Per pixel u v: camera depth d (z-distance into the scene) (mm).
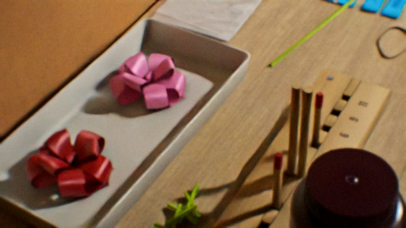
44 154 826
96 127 859
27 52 864
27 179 801
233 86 885
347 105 841
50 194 783
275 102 885
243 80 919
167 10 1028
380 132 839
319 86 868
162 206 770
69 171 776
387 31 983
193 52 947
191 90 902
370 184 520
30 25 852
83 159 796
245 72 902
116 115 873
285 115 867
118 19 1019
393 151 816
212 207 766
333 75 882
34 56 878
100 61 903
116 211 728
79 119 870
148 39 975
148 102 860
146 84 897
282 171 768
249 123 859
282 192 747
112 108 883
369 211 503
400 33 979
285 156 784
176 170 807
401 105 872
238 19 1007
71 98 872
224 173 801
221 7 1029
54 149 794
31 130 827
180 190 785
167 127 854
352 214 502
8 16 813
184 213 749
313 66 934
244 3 1034
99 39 993
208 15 1015
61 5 892
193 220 745
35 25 860
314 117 764
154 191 786
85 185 788
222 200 772
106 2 979
